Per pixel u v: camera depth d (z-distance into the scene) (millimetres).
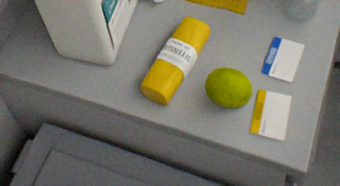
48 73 1092
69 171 1104
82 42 1021
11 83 1131
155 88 977
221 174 1067
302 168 917
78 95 1053
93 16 940
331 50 1037
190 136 986
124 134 1109
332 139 1893
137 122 1033
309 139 944
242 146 951
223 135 967
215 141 963
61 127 1227
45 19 998
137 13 1149
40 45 1135
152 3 1159
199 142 990
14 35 1160
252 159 956
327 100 1976
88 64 1091
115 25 1023
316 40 1053
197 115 995
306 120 964
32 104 1182
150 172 1090
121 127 1085
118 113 1035
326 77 1007
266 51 1053
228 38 1082
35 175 1121
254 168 982
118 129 1100
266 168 962
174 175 1081
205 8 1132
